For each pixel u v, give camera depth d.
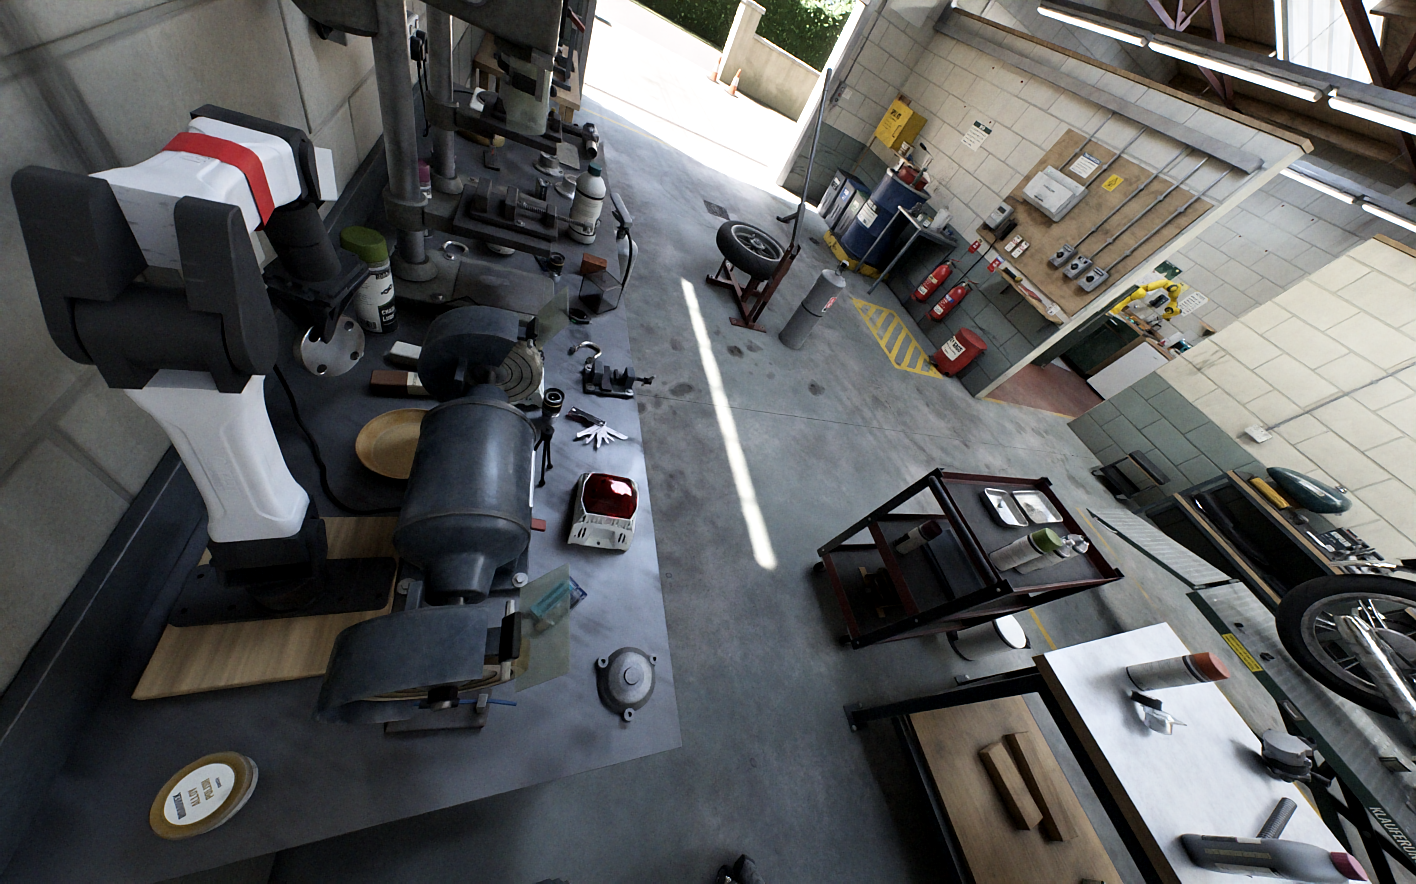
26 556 0.369
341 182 0.901
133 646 0.461
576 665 0.623
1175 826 0.942
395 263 0.889
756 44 9.256
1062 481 3.887
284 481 0.429
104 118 0.395
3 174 0.325
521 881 1.063
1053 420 4.807
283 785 0.446
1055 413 4.986
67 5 0.354
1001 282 4.106
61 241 0.256
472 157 1.381
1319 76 2.957
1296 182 5.167
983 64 4.495
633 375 0.982
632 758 0.582
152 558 0.478
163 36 0.447
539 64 0.641
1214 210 2.875
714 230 4.137
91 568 0.423
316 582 0.509
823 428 2.829
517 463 0.525
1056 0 4.544
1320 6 4.033
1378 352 3.192
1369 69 3.291
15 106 0.328
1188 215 2.975
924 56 5.204
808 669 1.729
